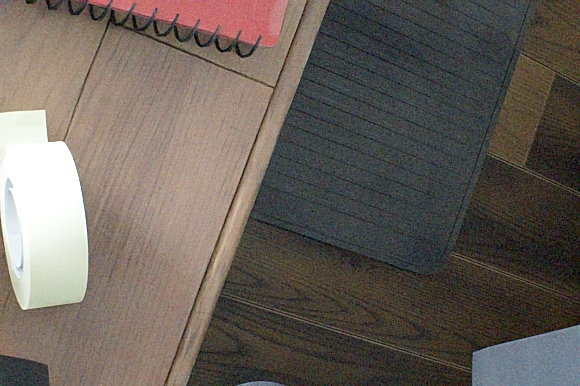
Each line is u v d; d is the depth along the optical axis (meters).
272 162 1.455
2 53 0.372
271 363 1.505
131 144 0.397
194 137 0.406
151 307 0.409
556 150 1.654
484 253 1.625
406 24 1.508
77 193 0.339
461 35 1.547
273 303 1.493
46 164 0.341
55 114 0.383
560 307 1.703
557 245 1.682
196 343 0.419
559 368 0.163
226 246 0.418
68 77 0.383
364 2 1.476
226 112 0.410
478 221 1.612
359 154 1.507
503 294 1.651
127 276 0.403
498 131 1.604
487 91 1.579
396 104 1.519
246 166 0.418
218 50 0.405
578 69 1.650
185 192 0.408
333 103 1.478
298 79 0.421
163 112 0.400
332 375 1.548
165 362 0.414
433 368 1.618
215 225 0.415
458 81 1.556
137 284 0.405
